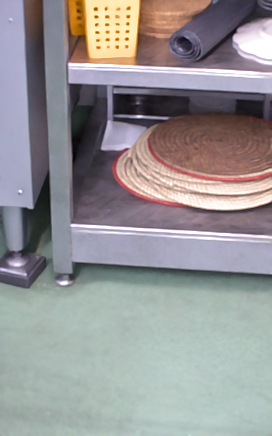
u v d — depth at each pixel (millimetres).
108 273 2111
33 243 2215
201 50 1788
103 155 2251
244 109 2480
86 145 2296
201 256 1987
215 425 1696
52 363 1845
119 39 1906
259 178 2067
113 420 1708
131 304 2012
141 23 1933
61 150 1896
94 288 2062
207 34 1811
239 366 1838
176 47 1809
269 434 1675
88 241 1999
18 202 1943
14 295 2037
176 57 1819
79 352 1874
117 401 1752
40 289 2057
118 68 1797
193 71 1784
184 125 2264
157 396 1764
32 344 1895
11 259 2072
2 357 1858
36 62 1886
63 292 2048
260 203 2024
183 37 1836
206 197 2043
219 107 2394
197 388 1783
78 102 2629
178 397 1762
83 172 2179
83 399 1756
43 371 1824
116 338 1913
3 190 1933
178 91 2354
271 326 1947
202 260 1992
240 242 1960
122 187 2120
